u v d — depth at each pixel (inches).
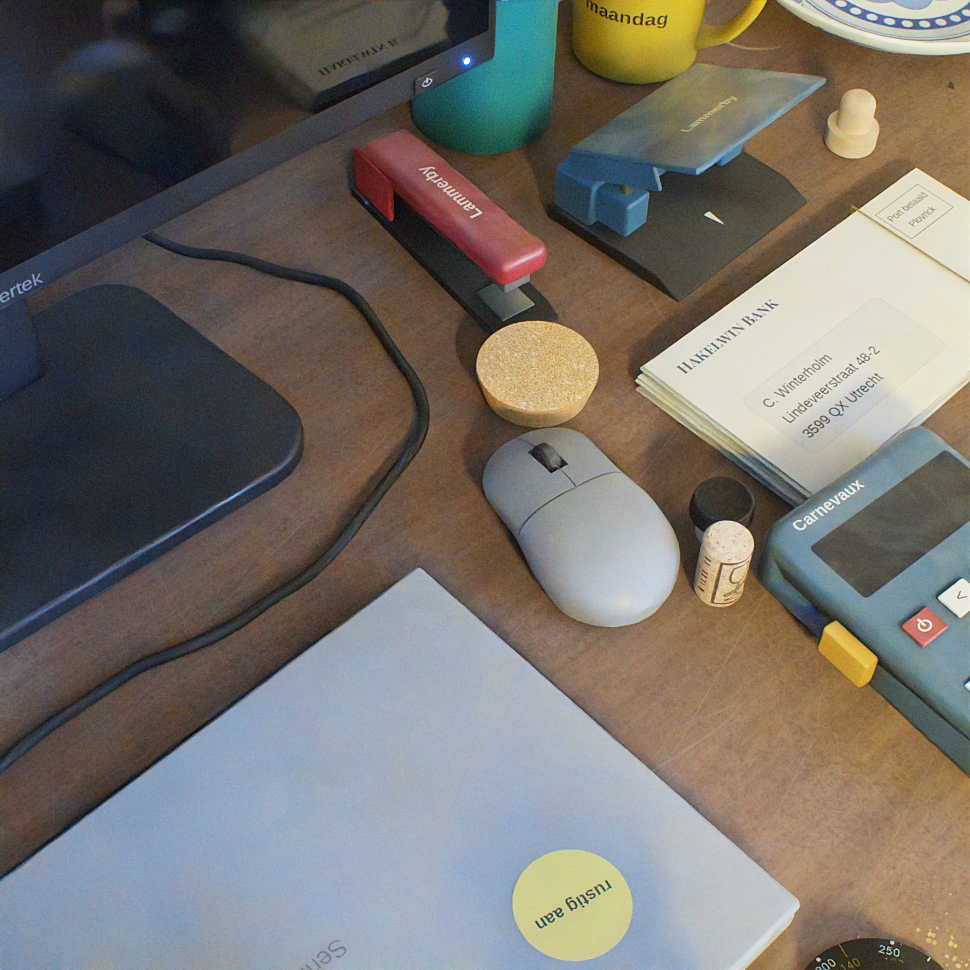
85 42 24.28
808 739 26.78
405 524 29.35
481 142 35.20
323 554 28.66
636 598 27.27
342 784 25.27
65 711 26.59
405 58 29.26
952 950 24.54
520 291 32.62
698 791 26.17
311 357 31.80
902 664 26.07
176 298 32.73
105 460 29.48
